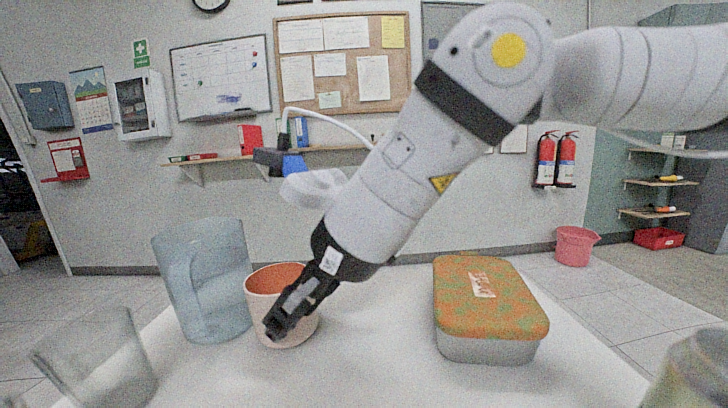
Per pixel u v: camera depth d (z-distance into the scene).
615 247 1.917
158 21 1.377
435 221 1.848
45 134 1.511
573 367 0.207
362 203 0.180
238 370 0.232
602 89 0.126
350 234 0.187
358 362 0.243
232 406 0.192
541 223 1.897
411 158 0.161
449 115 0.140
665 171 1.830
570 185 1.663
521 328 0.203
